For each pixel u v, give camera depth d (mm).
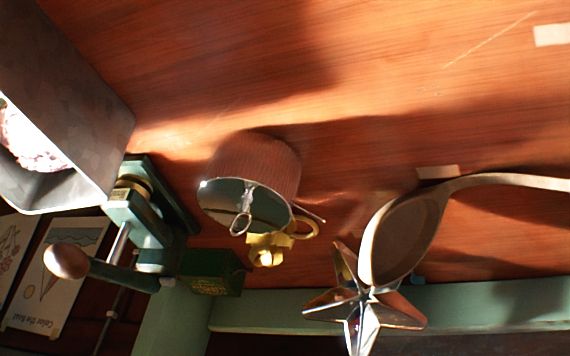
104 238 1020
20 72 346
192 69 399
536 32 310
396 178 456
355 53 357
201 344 673
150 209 509
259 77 393
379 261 449
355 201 495
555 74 331
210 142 467
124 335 833
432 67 352
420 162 433
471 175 429
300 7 335
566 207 439
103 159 411
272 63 379
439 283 591
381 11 325
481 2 303
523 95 353
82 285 961
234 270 621
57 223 1110
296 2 333
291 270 634
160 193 525
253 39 364
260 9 342
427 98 376
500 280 559
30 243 1130
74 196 443
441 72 354
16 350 937
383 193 476
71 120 386
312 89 392
